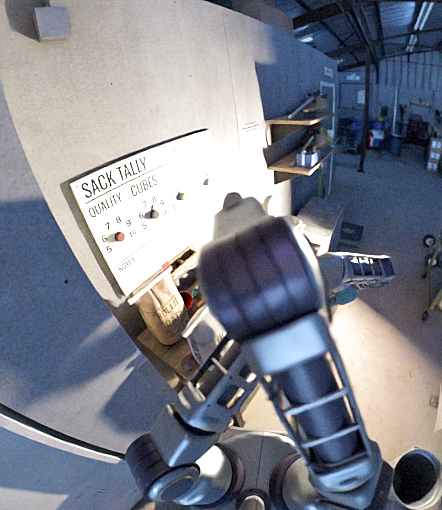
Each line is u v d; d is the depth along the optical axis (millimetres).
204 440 341
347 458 210
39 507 411
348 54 5759
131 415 663
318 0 2211
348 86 7680
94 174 730
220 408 363
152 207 993
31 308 352
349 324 1934
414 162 5556
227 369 397
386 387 1388
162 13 677
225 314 190
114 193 821
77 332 449
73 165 671
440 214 3150
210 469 379
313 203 2603
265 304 187
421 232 2836
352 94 7791
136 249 984
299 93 1948
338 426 210
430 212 3241
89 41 533
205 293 200
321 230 2135
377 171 5022
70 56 512
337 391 204
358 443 226
